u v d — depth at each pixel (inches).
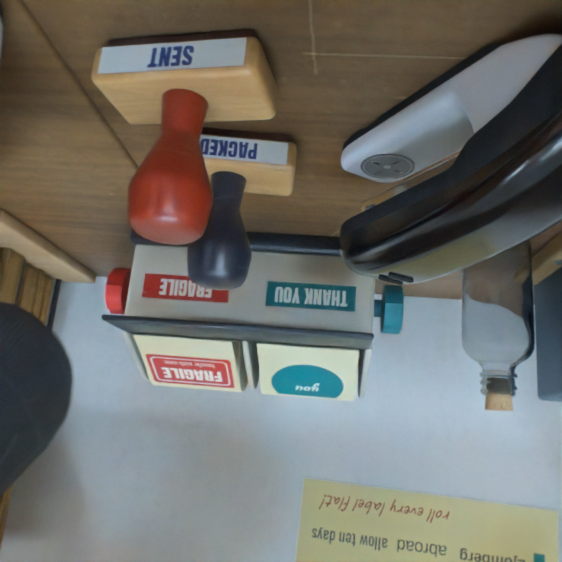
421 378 19.73
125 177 11.96
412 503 18.59
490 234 7.05
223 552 18.63
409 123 8.21
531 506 18.40
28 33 7.68
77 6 7.09
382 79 8.00
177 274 14.42
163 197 6.76
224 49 7.04
